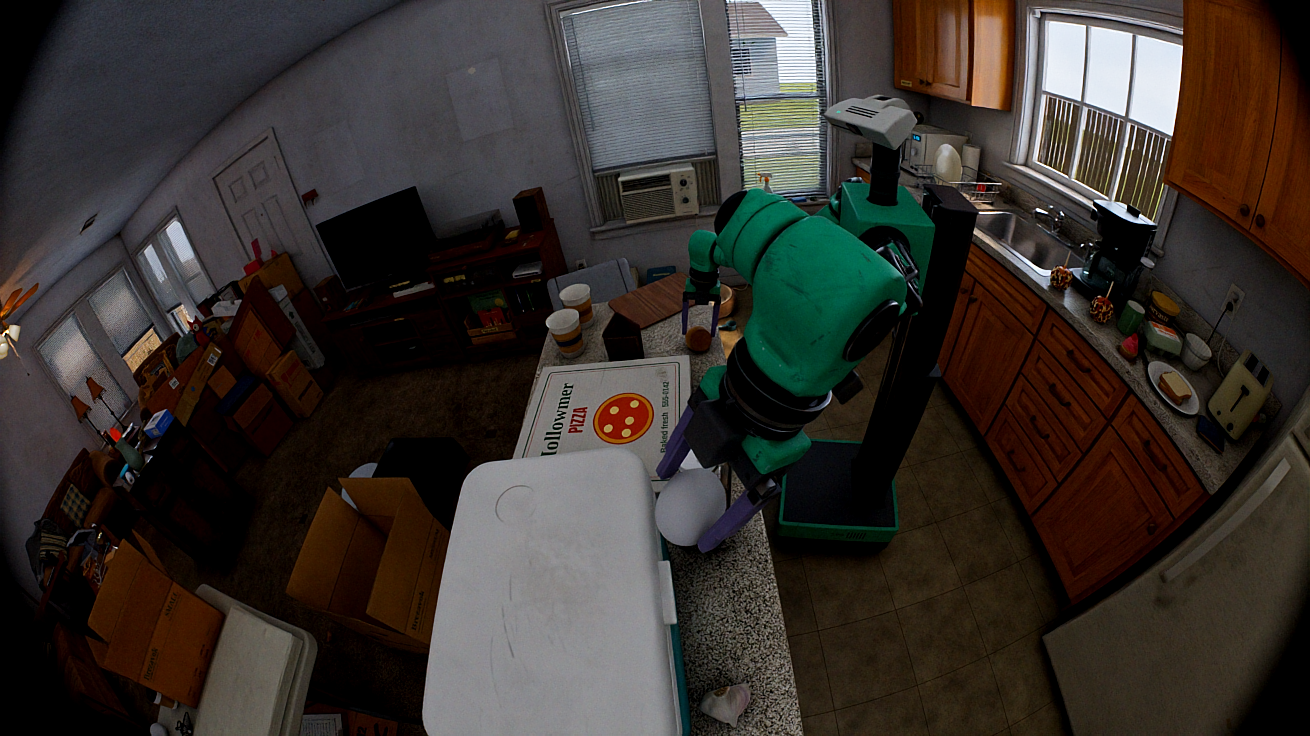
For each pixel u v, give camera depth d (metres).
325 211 2.369
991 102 1.429
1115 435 0.743
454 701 0.245
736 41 1.976
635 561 0.353
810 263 0.192
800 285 0.194
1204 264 0.568
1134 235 0.743
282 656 0.527
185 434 1.337
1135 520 0.615
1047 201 1.383
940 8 1.346
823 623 1.175
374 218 2.238
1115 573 0.655
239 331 2.254
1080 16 0.782
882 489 1.204
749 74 2.101
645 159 2.425
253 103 1.715
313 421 2.417
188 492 1.305
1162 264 0.778
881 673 0.976
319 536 1.050
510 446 2.057
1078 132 1.098
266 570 1.411
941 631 1.024
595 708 0.245
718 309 0.981
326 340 2.888
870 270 0.177
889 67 2.001
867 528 1.209
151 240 2.068
